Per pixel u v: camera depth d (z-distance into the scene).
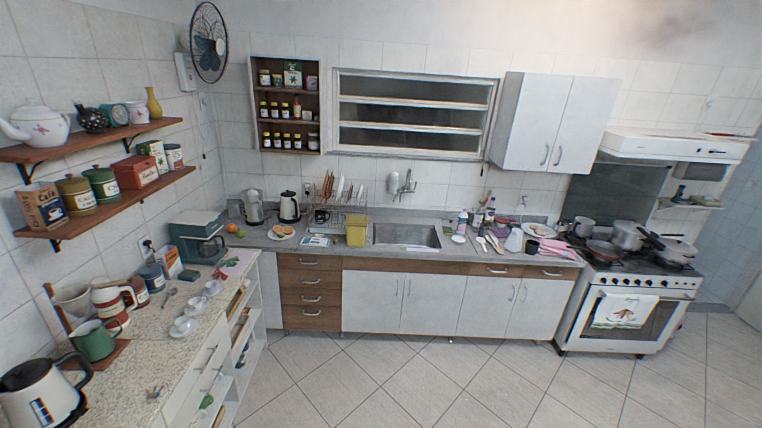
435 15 2.055
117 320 1.288
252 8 2.033
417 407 2.078
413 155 2.469
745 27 2.094
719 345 2.751
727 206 3.350
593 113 2.012
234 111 2.302
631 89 2.253
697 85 2.244
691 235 2.767
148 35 1.628
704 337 2.828
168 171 1.683
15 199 1.063
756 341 2.824
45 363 0.994
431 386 2.222
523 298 2.330
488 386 2.250
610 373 2.416
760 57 2.171
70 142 1.117
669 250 2.181
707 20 2.076
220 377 1.821
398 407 2.070
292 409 2.015
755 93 2.269
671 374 2.443
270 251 2.110
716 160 1.984
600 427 2.034
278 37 2.103
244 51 2.137
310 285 2.269
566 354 2.557
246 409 1.997
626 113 2.323
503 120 2.192
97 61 1.343
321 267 2.203
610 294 2.127
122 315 1.391
